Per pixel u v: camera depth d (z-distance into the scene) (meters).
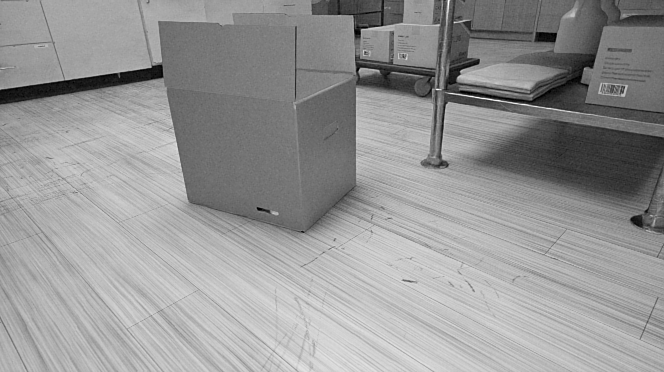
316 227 1.140
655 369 0.712
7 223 1.211
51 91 2.613
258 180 1.115
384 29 2.485
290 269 0.976
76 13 2.548
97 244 1.098
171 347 0.778
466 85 1.349
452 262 0.983
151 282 0.950
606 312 0.829
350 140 1.265
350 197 1.292
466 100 1.327
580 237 1.063
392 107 2.189
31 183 1.454
